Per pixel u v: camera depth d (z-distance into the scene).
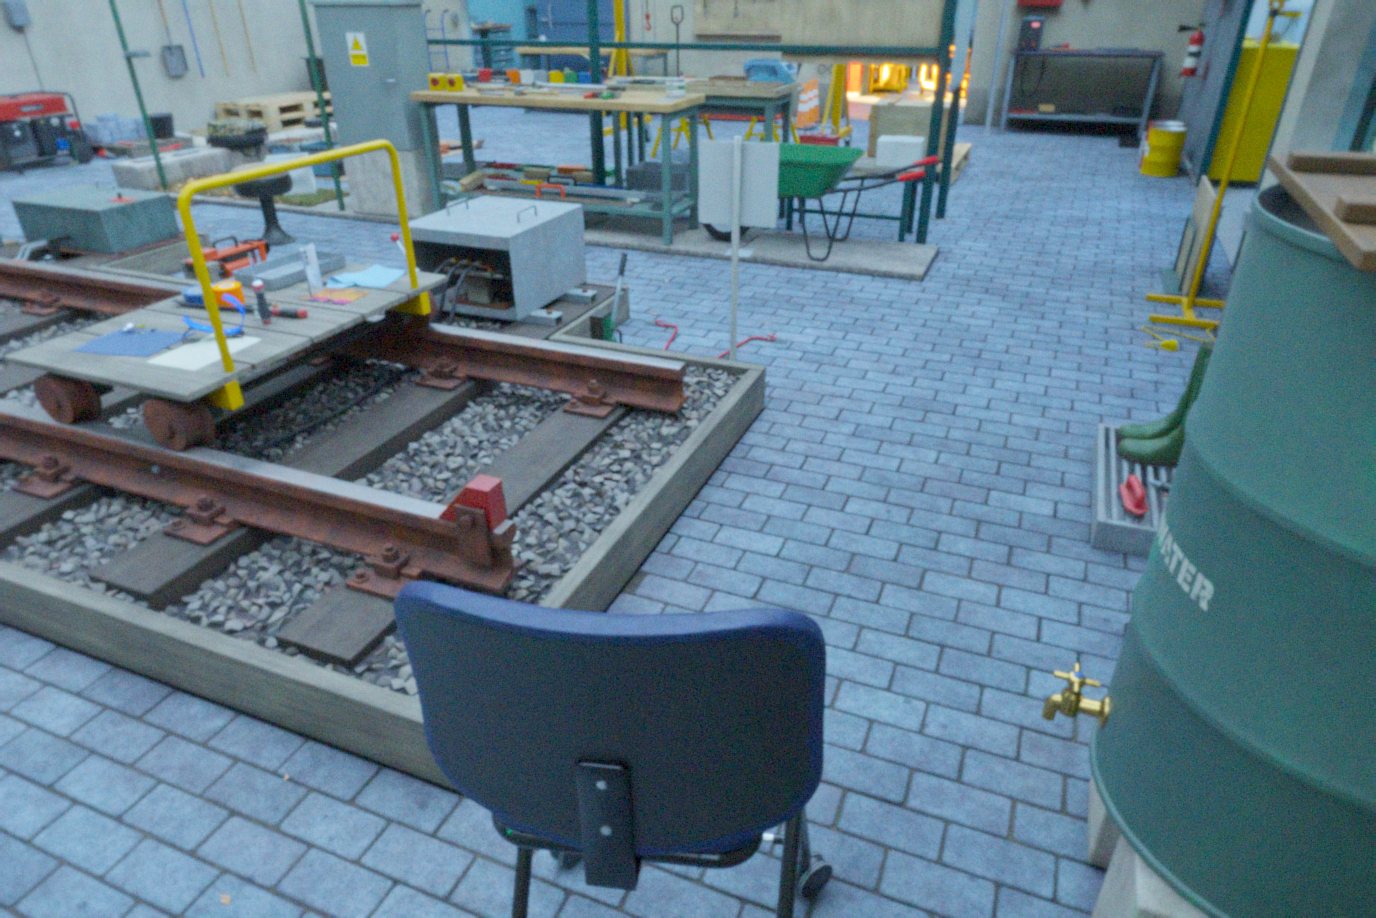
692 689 0.721
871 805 1.748
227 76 10.036
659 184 5.950
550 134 9.519
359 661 1.930
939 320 4.230
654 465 2.713
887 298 4.527
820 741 0.816
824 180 4.793
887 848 1.667
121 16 8.818
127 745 1.900
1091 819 1.668
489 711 0.790
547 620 0.678
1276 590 0.983
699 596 2.346
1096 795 1.665
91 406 2.549
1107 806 1.318
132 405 3.145
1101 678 2.058
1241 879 1.122
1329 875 1.044
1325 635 0.950
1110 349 3.884
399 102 5.587
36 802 1.769
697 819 0.828
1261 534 0.988
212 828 1.713
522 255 3.621
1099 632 2.203
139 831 1.712
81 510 2.534
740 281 4.803
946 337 4.026
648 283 4.786
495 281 4.167
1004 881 1.597
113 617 2.021
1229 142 6.710
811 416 3.311
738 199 3.232
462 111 5.927
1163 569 1.178
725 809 0.826
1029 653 2.136
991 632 2.214
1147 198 6.538
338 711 1.823
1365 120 3.288
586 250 5.381
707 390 3.168
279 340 2.585
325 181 7.340
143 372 2.379
